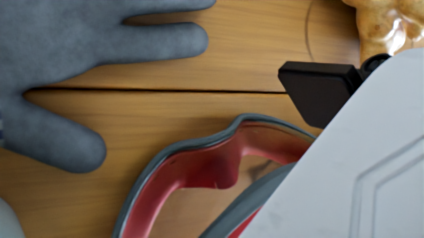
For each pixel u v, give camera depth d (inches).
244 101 11.25
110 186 9.15
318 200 3.46
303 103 6.97
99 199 9.01
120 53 8.49
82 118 8.86
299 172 3.86
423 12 11.21
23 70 7.65
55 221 8.50
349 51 13.69
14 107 7.58
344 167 3.62
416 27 11.90
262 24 11.67
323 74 6.18
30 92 8.33
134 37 8.65
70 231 8.66
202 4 9.88
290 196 3.66
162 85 9.92
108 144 9.15
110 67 9.22
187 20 10.33
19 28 7.62
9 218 7.09
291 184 3.78
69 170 8.03
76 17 8.19
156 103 9.81
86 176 8.87
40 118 7.78
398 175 3.31
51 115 7.98
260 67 11.59
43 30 7.87
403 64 4.49
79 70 8.14
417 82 4.12
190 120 10.31
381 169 3.39
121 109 9.34
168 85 10.00
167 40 9.07
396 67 4.50
